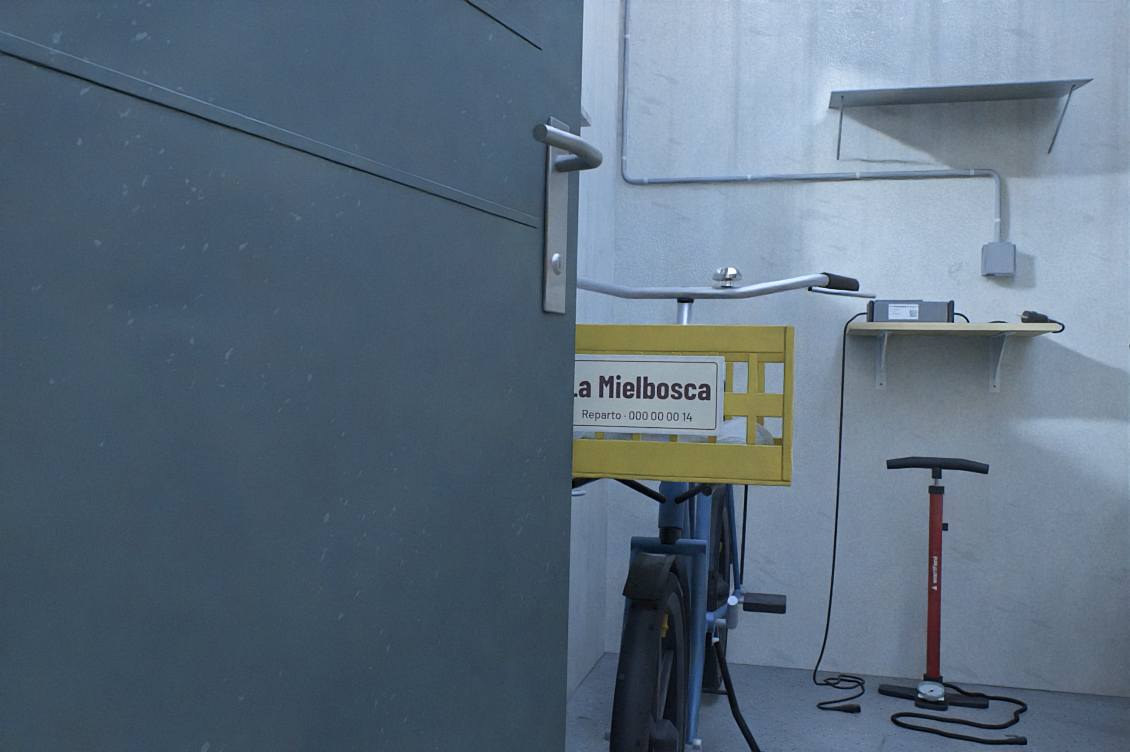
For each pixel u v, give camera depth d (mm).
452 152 933
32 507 566
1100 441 2614
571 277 1149
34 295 566
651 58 2923
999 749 2164
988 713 2417
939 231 2721
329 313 785
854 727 2287
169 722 653
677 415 1227
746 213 2847
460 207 946
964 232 2706
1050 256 2653
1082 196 2638
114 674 616
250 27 708
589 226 2586
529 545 1071
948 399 2706
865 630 2742
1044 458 2645
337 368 794
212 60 677
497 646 1016
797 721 2320
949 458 2523
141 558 632
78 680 594
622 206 2933
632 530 2903
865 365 2759
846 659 2752
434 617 917
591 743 2138
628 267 2924
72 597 589
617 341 1249
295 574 755
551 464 1113
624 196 2932
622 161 2917
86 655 598
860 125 2778
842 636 2756
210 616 682
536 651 1088
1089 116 2639
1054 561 2633
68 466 586
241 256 703
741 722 2075
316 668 777
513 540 1041
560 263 1106
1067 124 2651
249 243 709
